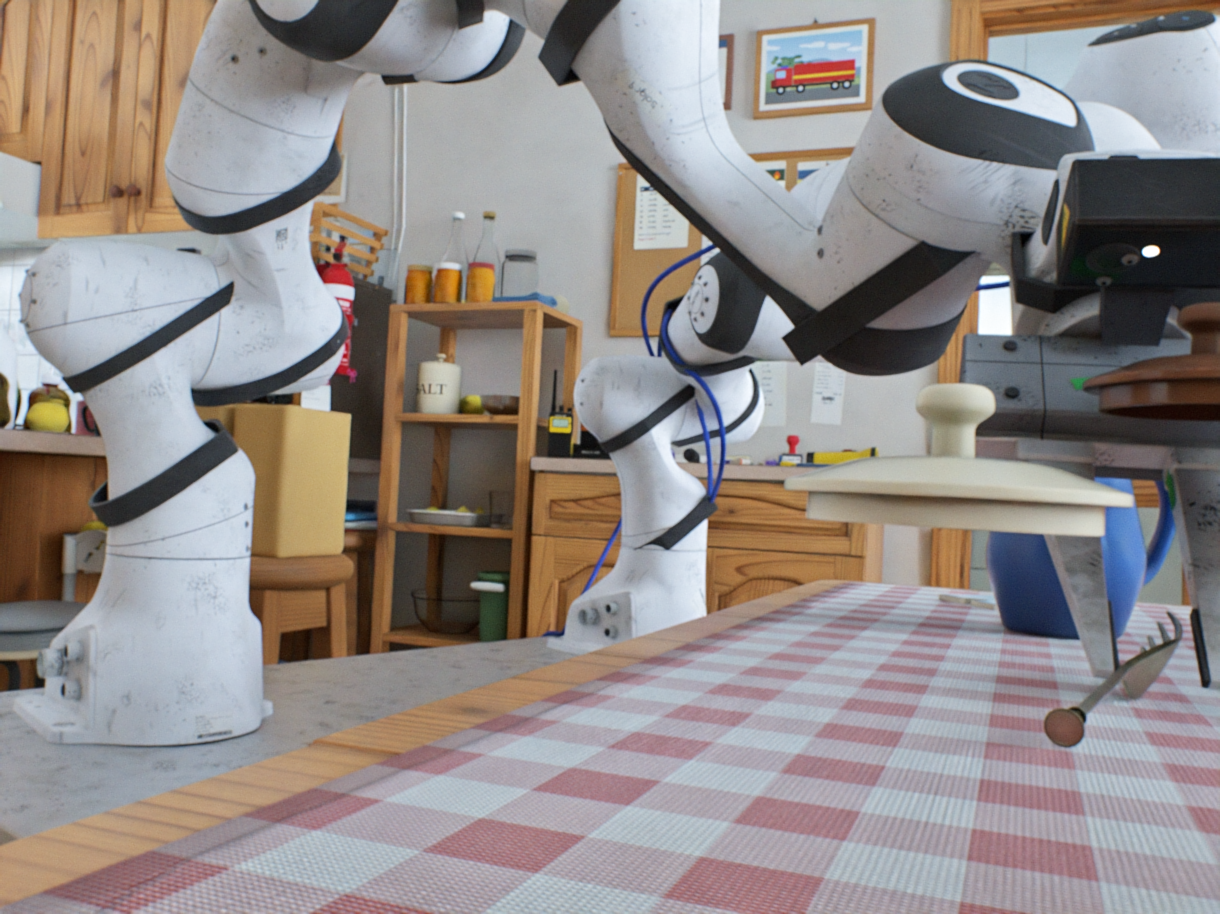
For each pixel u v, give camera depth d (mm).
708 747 279
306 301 877
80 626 847
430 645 2648
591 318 2881
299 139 777
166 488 819
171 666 818
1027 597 568
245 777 234
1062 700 377
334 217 3181
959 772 266
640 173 669
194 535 831
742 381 1307
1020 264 510
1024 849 207
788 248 634
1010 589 576
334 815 207
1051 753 292
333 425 1863
